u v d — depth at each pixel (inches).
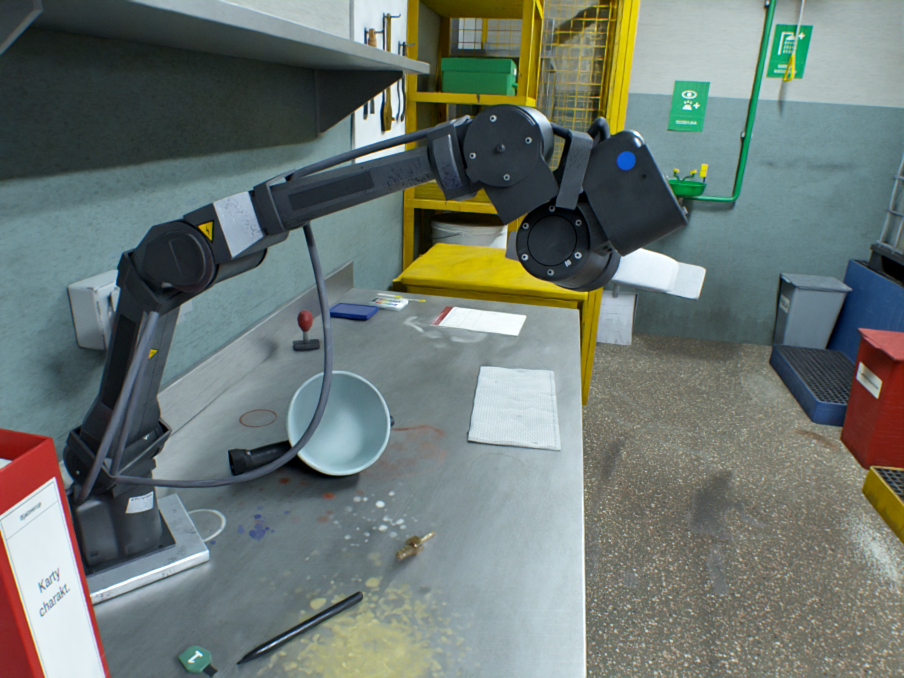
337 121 54.80
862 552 80.34
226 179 41.27
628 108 141.40
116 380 22.76
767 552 80.00
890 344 96.64
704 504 89.72
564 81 142.15
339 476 33.73
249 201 18.53
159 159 34.15
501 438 38.06
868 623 68.64
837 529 84.88
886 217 128.04
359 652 22.85
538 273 16.51
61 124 27.10
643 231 15.22
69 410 29.46
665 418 114.94
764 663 63.29
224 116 40.15
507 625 24.35
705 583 74.34
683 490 92.96
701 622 68.46
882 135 132.60
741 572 76.31
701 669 62.47
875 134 132.83
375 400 35.10
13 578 12.38
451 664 22.52
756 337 153.69
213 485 22.35
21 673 13.22
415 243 97.84
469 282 67.89
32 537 12.78
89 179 29.16
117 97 30.35
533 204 15.81
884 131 132.25
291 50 34.19
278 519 30.03
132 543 26.00
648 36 135.39
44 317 27.38
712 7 130.89
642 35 135.56
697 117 138.94
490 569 27.34
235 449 33.46
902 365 91.60
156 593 25.12
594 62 139.46
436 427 39.30
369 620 24.33
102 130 29.62
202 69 37.13
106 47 29.19
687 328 156.46
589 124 144.33
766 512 88.27
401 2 74.71
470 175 15.98
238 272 20.75
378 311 60.63
